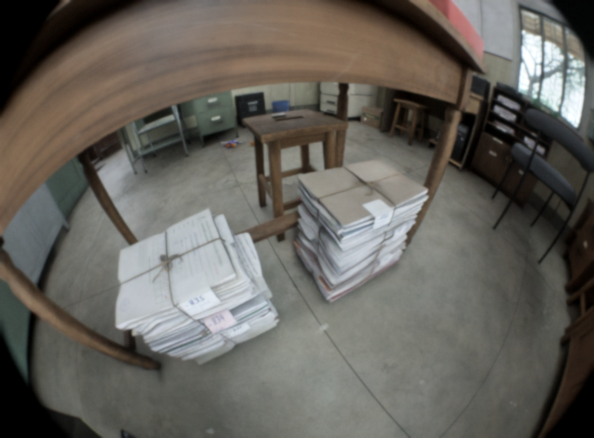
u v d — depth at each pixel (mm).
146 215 946
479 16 525
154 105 105
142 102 97
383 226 443
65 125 52
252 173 1261
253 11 93
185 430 215
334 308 575
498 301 478
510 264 598
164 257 316
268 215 928
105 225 872
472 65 236
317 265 573
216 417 281
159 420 209
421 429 221
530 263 562
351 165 559
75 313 362
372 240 466
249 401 340
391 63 189
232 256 343
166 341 269
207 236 360
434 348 423
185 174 1324
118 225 493
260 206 967
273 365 433
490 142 1068
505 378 223
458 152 1323
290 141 584
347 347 473
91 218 935
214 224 384
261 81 143
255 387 376
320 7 110
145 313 217
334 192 453
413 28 158
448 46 192
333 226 389
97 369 235
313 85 2574
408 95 1875
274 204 682
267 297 401
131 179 1389
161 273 287
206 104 1526
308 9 108
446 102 353
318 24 124
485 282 564
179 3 56
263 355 455
